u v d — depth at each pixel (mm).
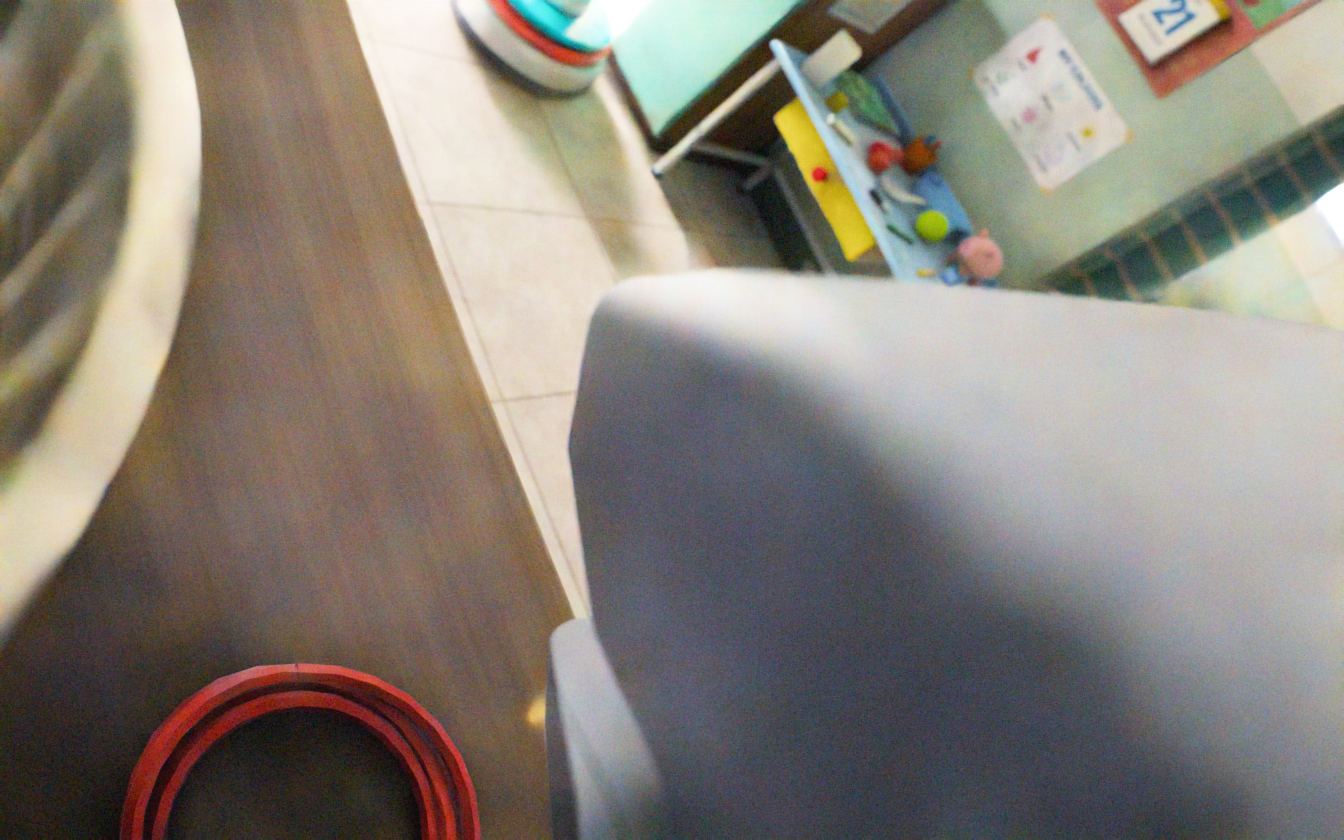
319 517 148
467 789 135
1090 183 1700
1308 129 1452
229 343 150
